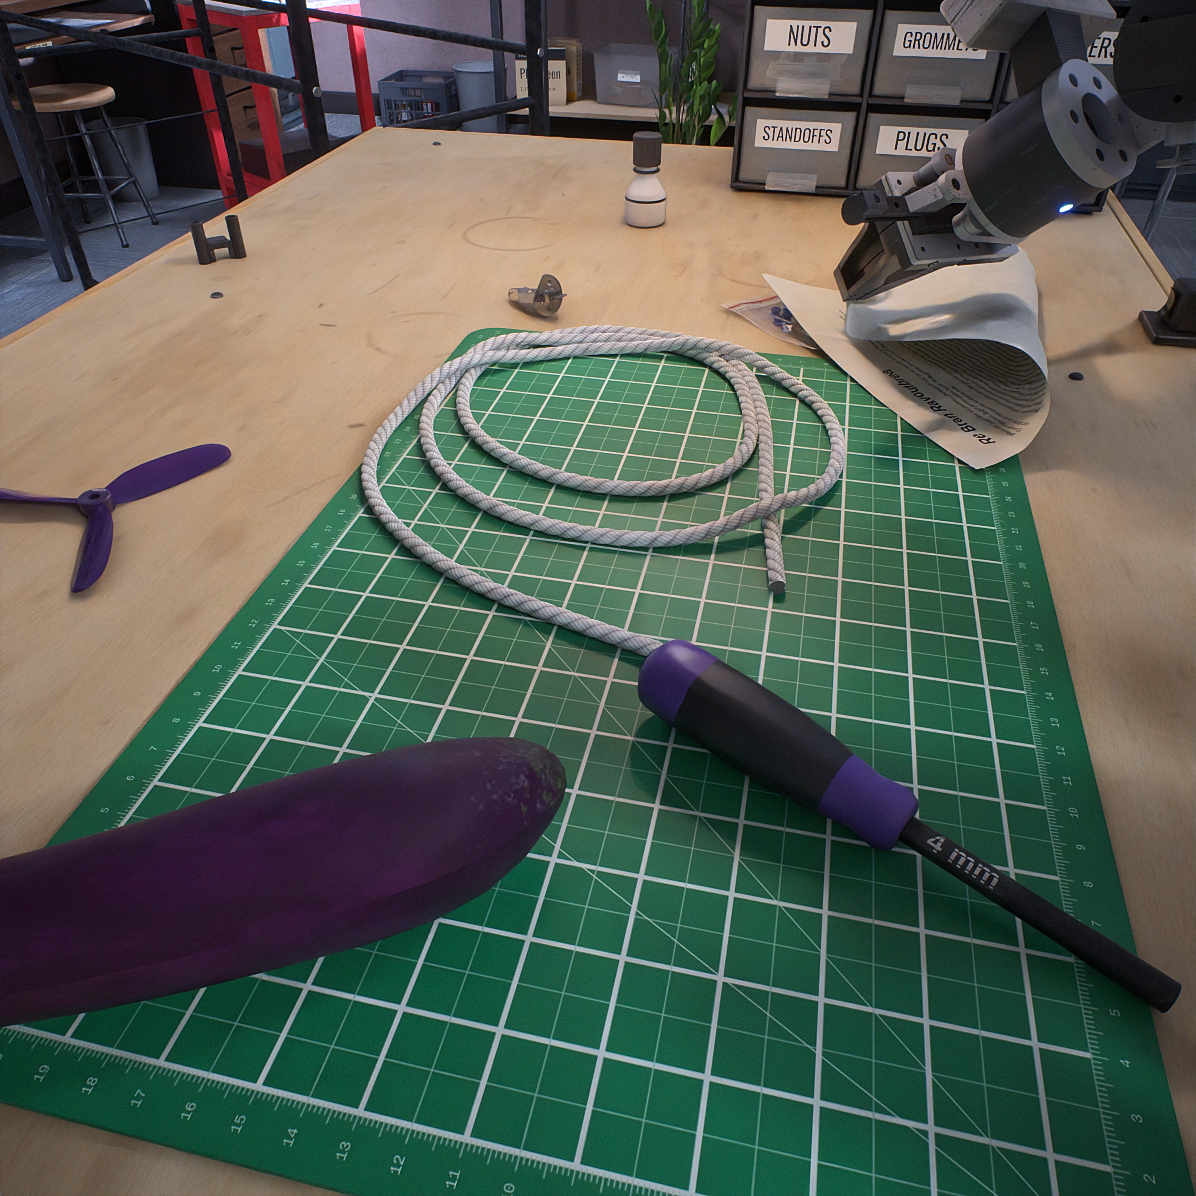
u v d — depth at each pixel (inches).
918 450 17.63
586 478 16.32
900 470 17.07
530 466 16.69
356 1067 8.73
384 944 9.70
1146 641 13.57
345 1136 8.26
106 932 8.22
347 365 20.62
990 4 15.48
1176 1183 7.99
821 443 17.83
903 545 15.24
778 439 17.94
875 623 13.72
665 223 28.37
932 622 13.74
